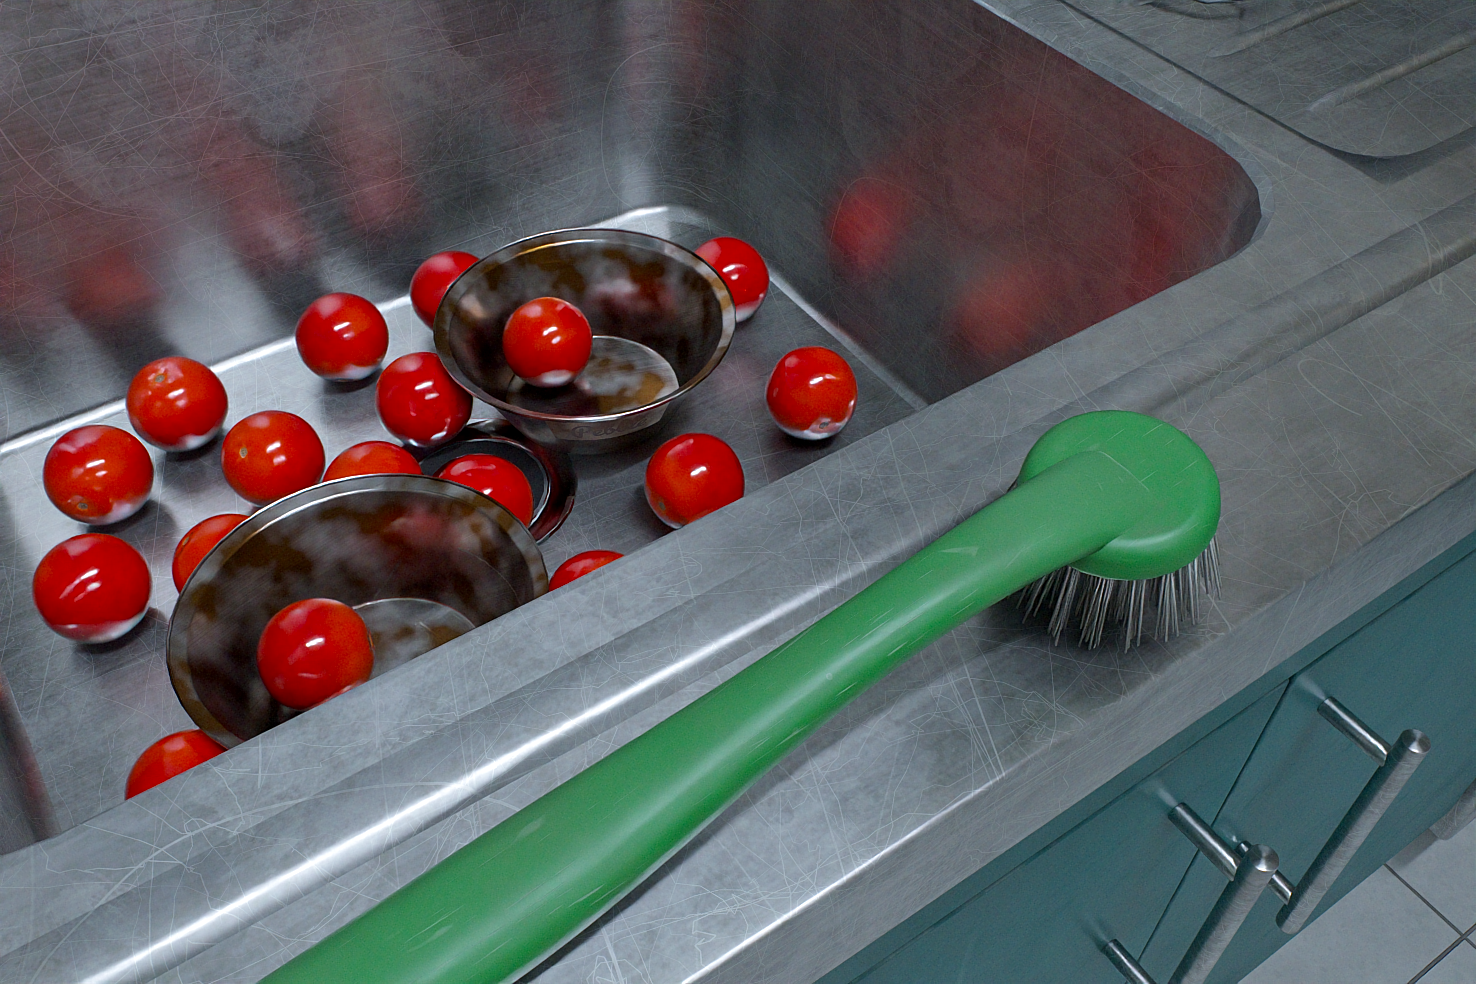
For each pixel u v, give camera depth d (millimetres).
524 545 497
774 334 654
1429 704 724
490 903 224
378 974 218
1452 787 1018
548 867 226
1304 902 628
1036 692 279
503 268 621
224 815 255
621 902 245
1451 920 1203
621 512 571
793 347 647
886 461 322
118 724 494
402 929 222
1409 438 333
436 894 226
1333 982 1162
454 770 260
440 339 579
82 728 493
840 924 261
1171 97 442
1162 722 304
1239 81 463
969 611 251
